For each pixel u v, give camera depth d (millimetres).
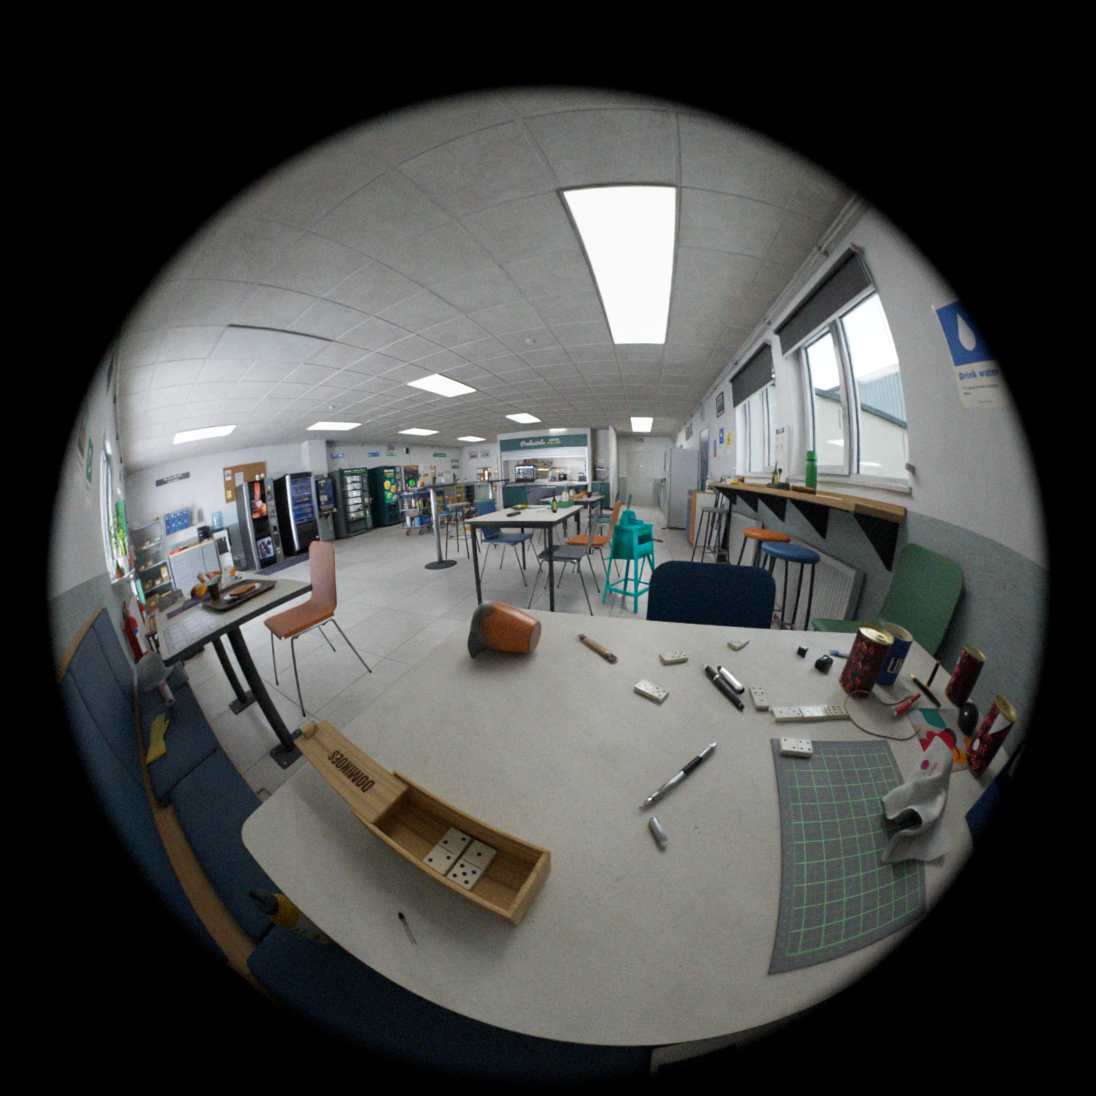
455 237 938
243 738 933
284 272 632
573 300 1869
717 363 2878
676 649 531
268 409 2742
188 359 694
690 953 93
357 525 7114
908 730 202
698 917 124
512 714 395
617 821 237
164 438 1438
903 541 676
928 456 431
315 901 111
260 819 167
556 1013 55
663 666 484
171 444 1743
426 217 692
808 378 1367
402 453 9239
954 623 359
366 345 2140
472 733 359
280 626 1239
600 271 1395
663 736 340
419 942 108
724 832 200
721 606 797
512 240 1047
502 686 454
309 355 1863
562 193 616
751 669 446
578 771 302
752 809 215
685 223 728
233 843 230
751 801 224
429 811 238
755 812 210
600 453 9648
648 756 313
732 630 579
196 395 1255
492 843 203
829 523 1317
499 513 2704
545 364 3518
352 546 5728
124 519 859
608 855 202
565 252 1197
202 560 3217
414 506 6188
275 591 902
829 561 1222
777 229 467
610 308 1954
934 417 326
